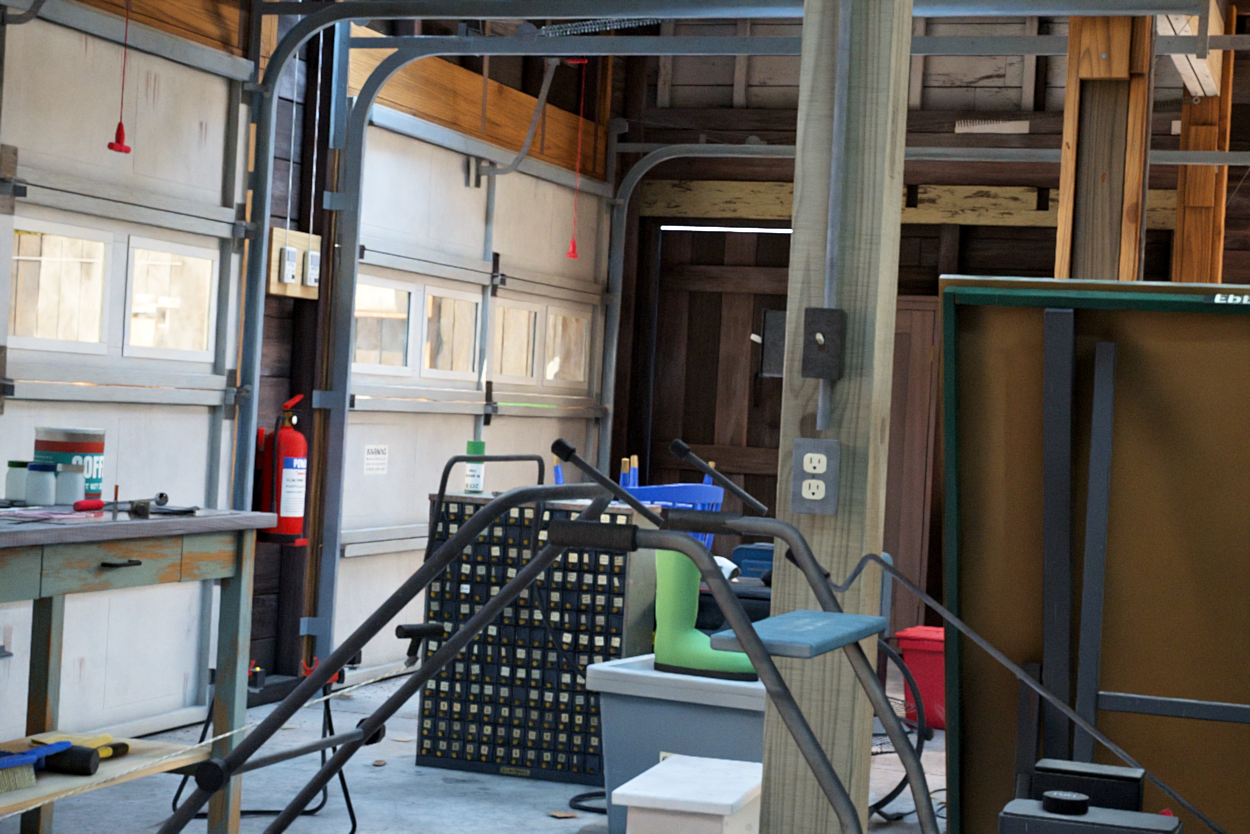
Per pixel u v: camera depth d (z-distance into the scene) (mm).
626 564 6263
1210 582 3283
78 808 5561
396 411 8367
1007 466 3326
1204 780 3391
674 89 11128
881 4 3330
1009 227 10574
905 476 10093
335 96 7769
